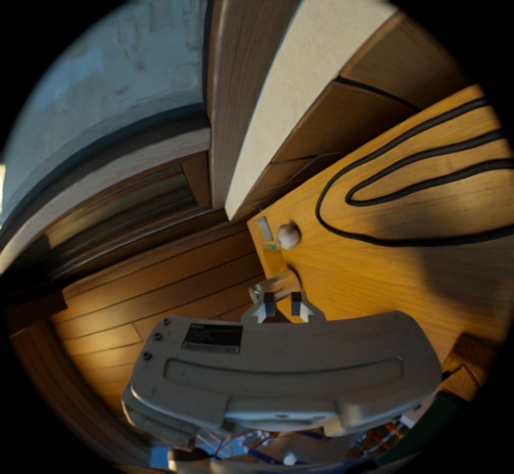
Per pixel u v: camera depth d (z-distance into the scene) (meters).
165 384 0.066
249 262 0.887
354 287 0.219
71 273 0.510
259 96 0.143
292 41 0.070
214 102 0.130
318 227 0.262
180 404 0.056
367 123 0.128
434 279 0.100
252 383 0.072
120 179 0.180
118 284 0.709
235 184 0.384
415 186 0.096
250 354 0.088
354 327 0.094
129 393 0.063
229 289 0.857
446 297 0.088
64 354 0.524
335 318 0.295
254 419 0.054
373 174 0.137
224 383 0.072
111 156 0.140
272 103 0.131
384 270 0.160
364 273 0.193
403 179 0.109
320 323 0.104
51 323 0.526
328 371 0.072
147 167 0.189
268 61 0.095
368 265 0.183
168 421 0.053
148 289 0.753
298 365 0.077
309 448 0.215
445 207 0.079
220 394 0.064
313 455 0.190
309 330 0.099
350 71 0.056
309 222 0.282
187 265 0.810
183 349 0.091
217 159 0.257
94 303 0.658
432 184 0.081
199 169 0.308
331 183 0.192
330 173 0.193
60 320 0.561
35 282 0.355
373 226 0.160
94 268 0.552
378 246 0.160
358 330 0.090
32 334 0.318
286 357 0.083
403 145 0.095
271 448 0.236
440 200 0.082
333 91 0.075
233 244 0.870
